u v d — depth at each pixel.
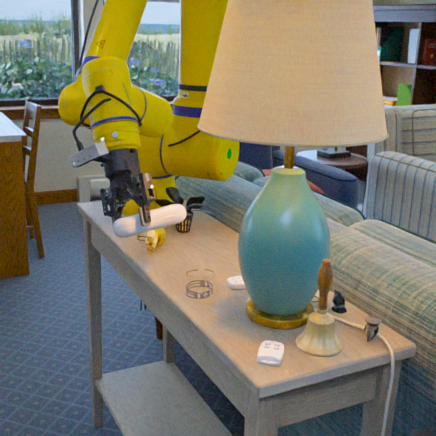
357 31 0.945
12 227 3.211
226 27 1.000
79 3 4.418
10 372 2.396
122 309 2.951
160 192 1.772
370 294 1.226
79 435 2.043
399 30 5.273
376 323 1.086
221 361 1.125
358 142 0.956
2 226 3.187
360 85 0.953
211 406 2.219
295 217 1.068
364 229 1.482
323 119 0.931
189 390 1.980
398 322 1.155
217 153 1.630
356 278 1.269
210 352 1.165
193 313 1.186
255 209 1.102
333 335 1.059
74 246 3.762
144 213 1.233
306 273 1.084
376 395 1.125
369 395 1.120
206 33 1.581
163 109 1.416
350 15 0.934
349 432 1.391
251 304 1.181
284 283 1.085
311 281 1.098
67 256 3.598
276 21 0.926
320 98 0.928
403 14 4.883
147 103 1.348
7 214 3.181
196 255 1.486
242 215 1.680
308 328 1.063
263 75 0.937
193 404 1.908
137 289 1.522
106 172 1.262
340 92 0.935
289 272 1.076
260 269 1.090
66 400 2.229
